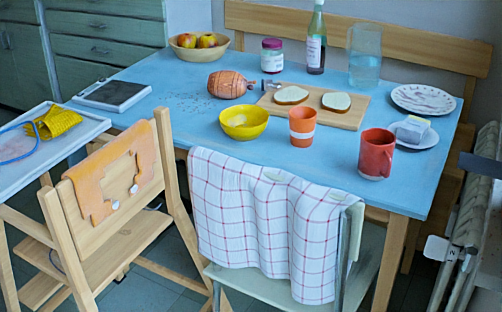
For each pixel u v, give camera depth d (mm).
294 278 983
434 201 1673
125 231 1184
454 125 1261
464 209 1060
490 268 660
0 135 1227
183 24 2043
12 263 1834
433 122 1274
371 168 1033
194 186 1010
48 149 1160
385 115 1307
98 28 2125
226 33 2249
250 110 1258
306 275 945
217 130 1246
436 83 1870
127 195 1040
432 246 913
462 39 1669
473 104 1832
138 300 1696
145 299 1701
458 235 997
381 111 1327
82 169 884
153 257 1884
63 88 2489
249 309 1665
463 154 591
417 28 1793
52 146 1172
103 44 2162
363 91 1435
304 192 873
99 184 927
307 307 1118
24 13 2307
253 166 938
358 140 1197
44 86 2533
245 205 988
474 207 1011
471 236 929
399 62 1906
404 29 1763
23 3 2271
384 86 1467
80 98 1379
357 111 1293
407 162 1112
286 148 1169
